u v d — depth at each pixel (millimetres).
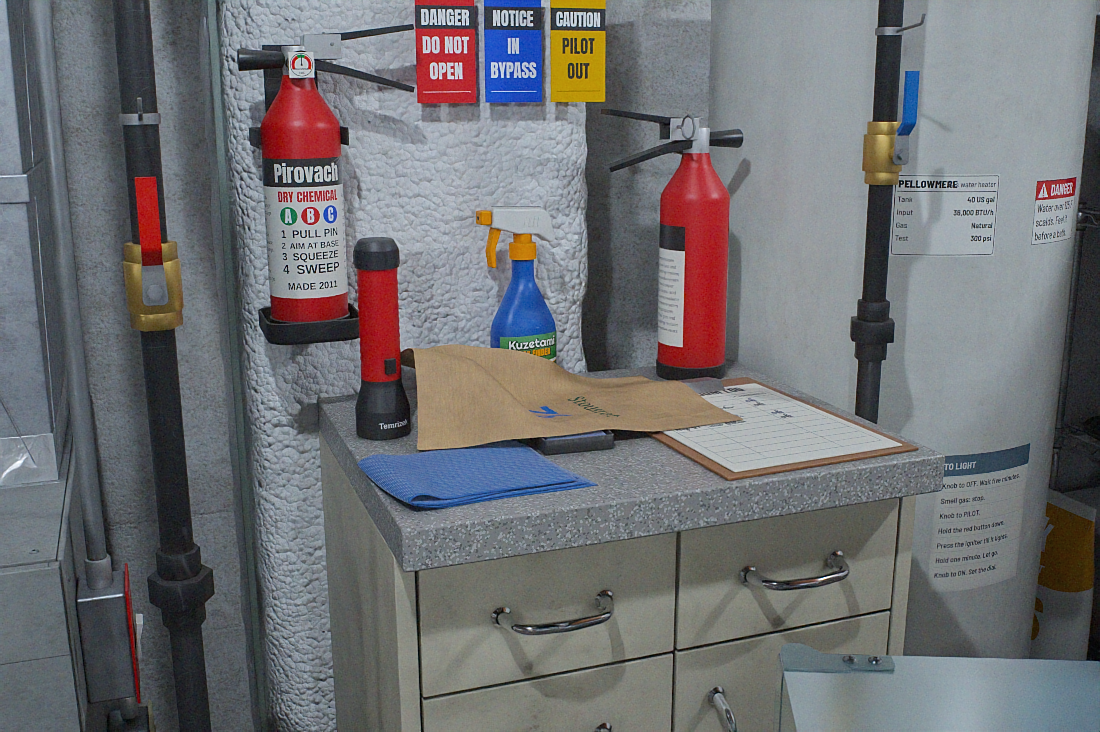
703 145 1377
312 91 1207
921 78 1321
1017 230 1381
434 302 1389
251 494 1441
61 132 975
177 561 936
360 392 1198
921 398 1413
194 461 1779
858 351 1293
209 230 1710
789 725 799
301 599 1416
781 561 1144
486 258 1399
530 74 1338
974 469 1444
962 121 1331
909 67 1321
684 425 1214
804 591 1163
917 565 1468
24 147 1120
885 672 851
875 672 851
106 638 1063
